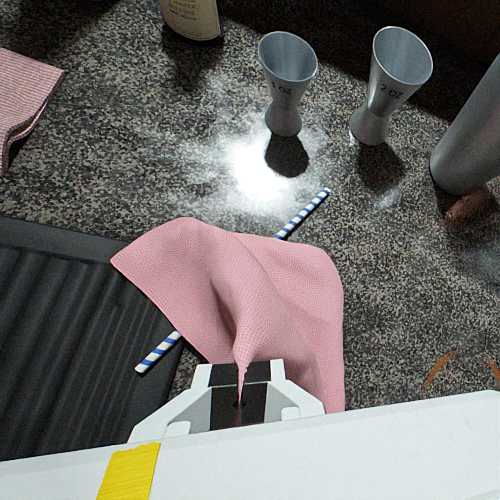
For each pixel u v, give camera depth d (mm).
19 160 232
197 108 288
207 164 281
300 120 315
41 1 259
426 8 397
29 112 236
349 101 351
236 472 78
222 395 119
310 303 276
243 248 217
